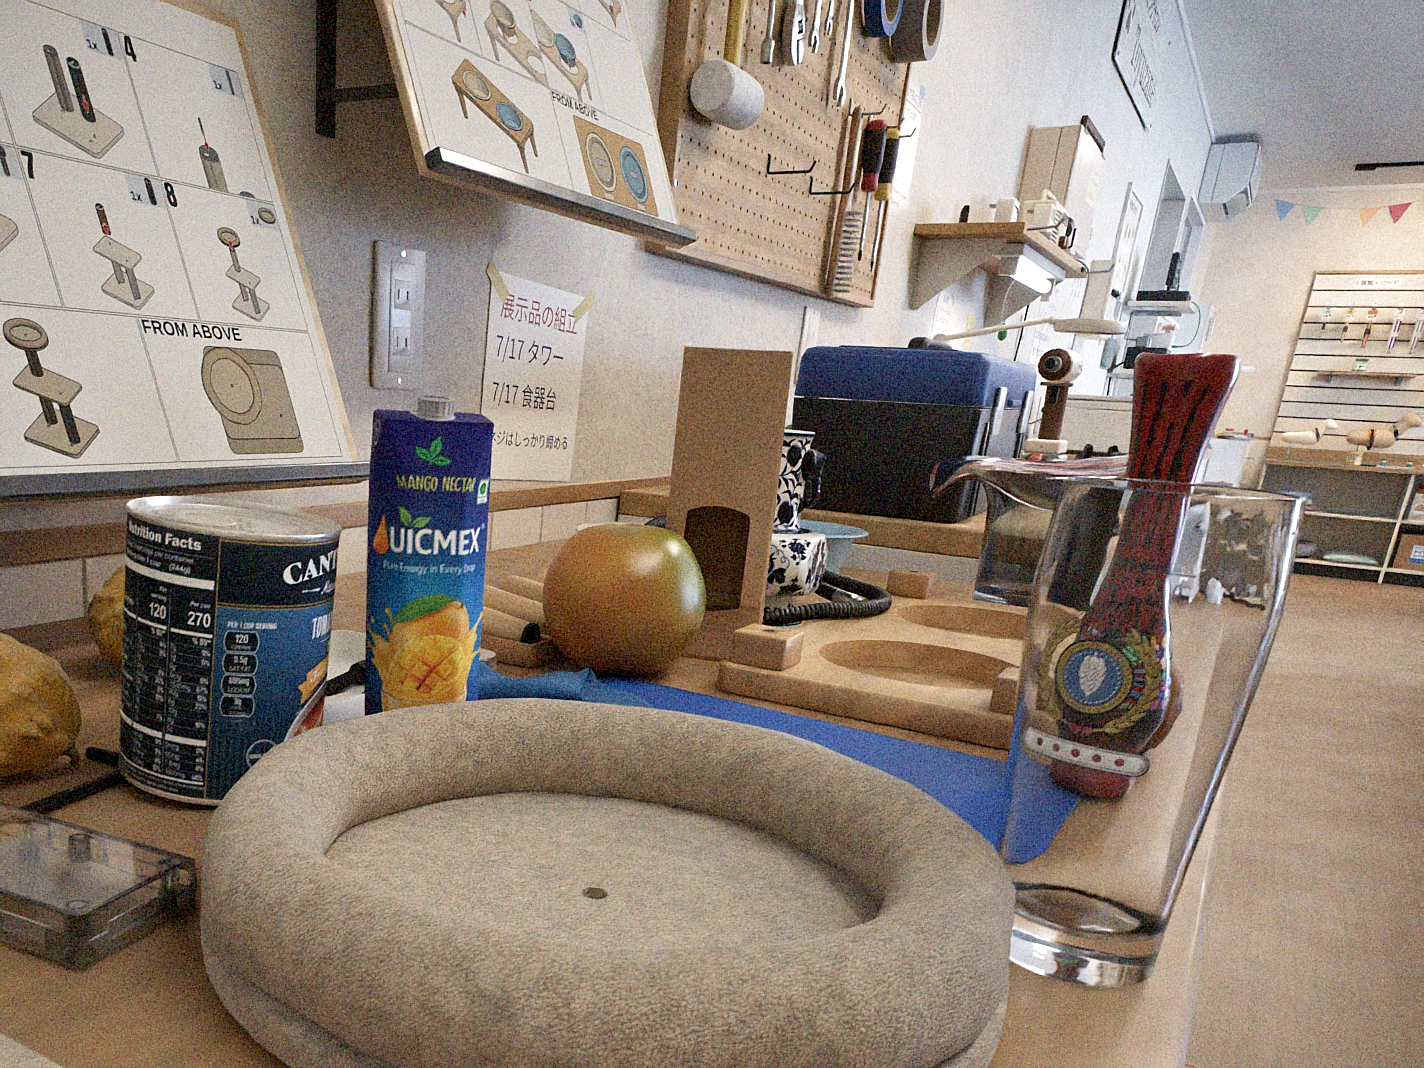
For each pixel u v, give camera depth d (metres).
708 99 1.318
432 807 0.457
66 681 0.489
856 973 0.277
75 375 0.640
